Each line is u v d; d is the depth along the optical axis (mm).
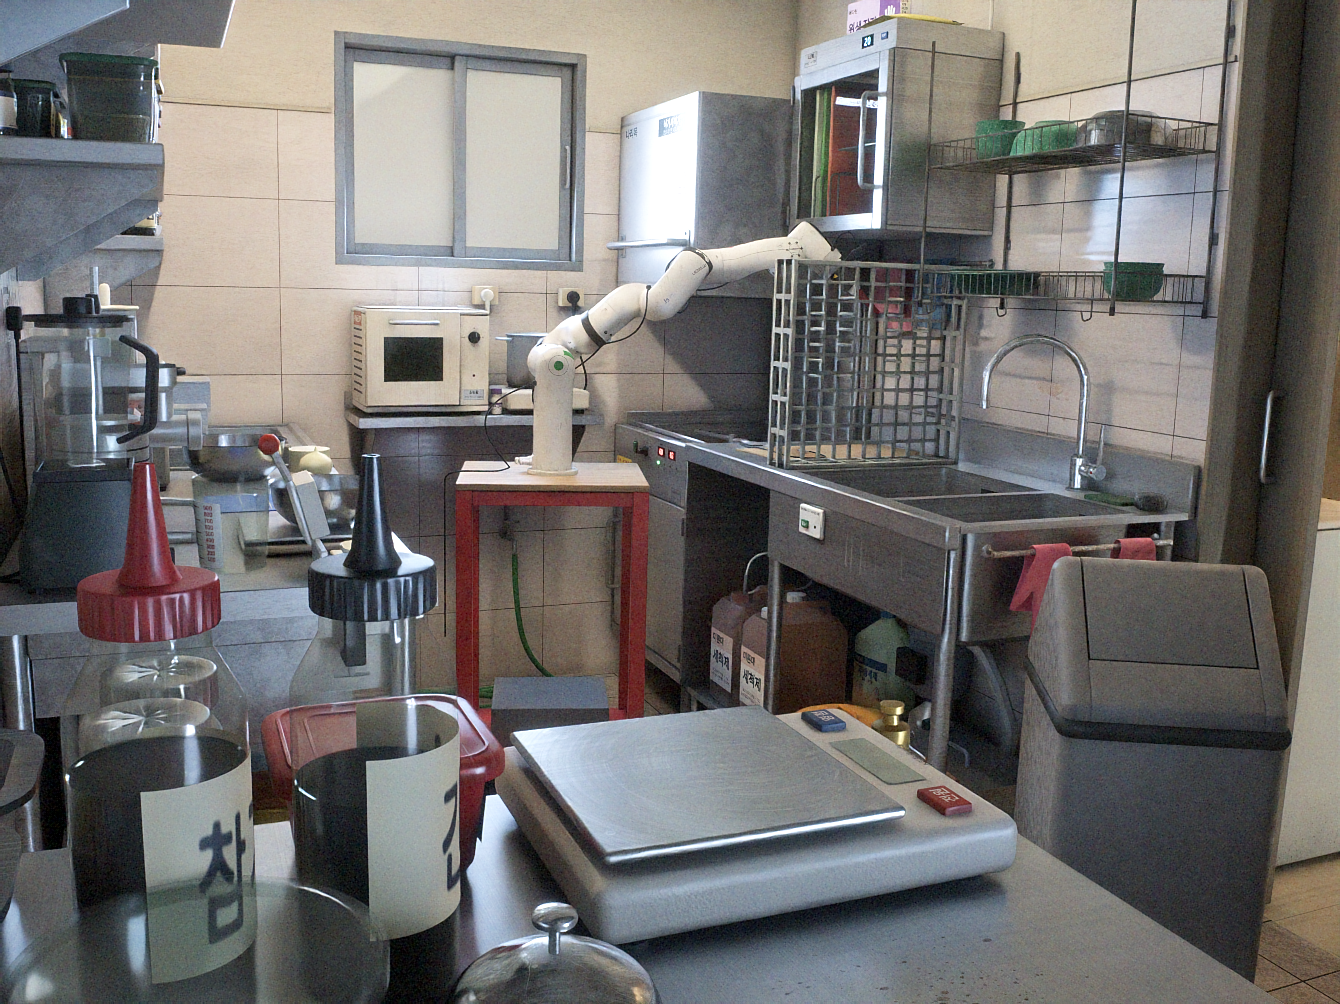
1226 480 2490
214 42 582
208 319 3441
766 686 3021
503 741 2998
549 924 393
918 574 2366
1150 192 2582
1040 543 2391
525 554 3915
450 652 3872
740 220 3355
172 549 1689
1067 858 1932
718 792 560
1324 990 2263
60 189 1553
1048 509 2701
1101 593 1987
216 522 1728
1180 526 2543
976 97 3002
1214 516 2493
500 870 568
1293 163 2428
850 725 681
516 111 3726
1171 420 2555
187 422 2081
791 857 521
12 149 1474
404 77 3618
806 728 675
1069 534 2416
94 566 1616
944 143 2843
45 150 1488
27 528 1588
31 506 1594
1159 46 2537
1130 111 2402
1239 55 2342
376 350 3359
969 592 2348
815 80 3219
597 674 4079
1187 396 2511
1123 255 2665
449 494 3789
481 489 2830
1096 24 2707
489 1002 385
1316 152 2376
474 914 527
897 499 2562
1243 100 2349
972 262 3085
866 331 3580
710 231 3327
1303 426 2434
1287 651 2489
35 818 1618
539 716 2997
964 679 2882
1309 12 2373
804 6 3924
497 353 3775
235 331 3474
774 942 510
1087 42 2736
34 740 534
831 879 527
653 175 3564
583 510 3966
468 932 511
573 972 392
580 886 505
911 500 2566
